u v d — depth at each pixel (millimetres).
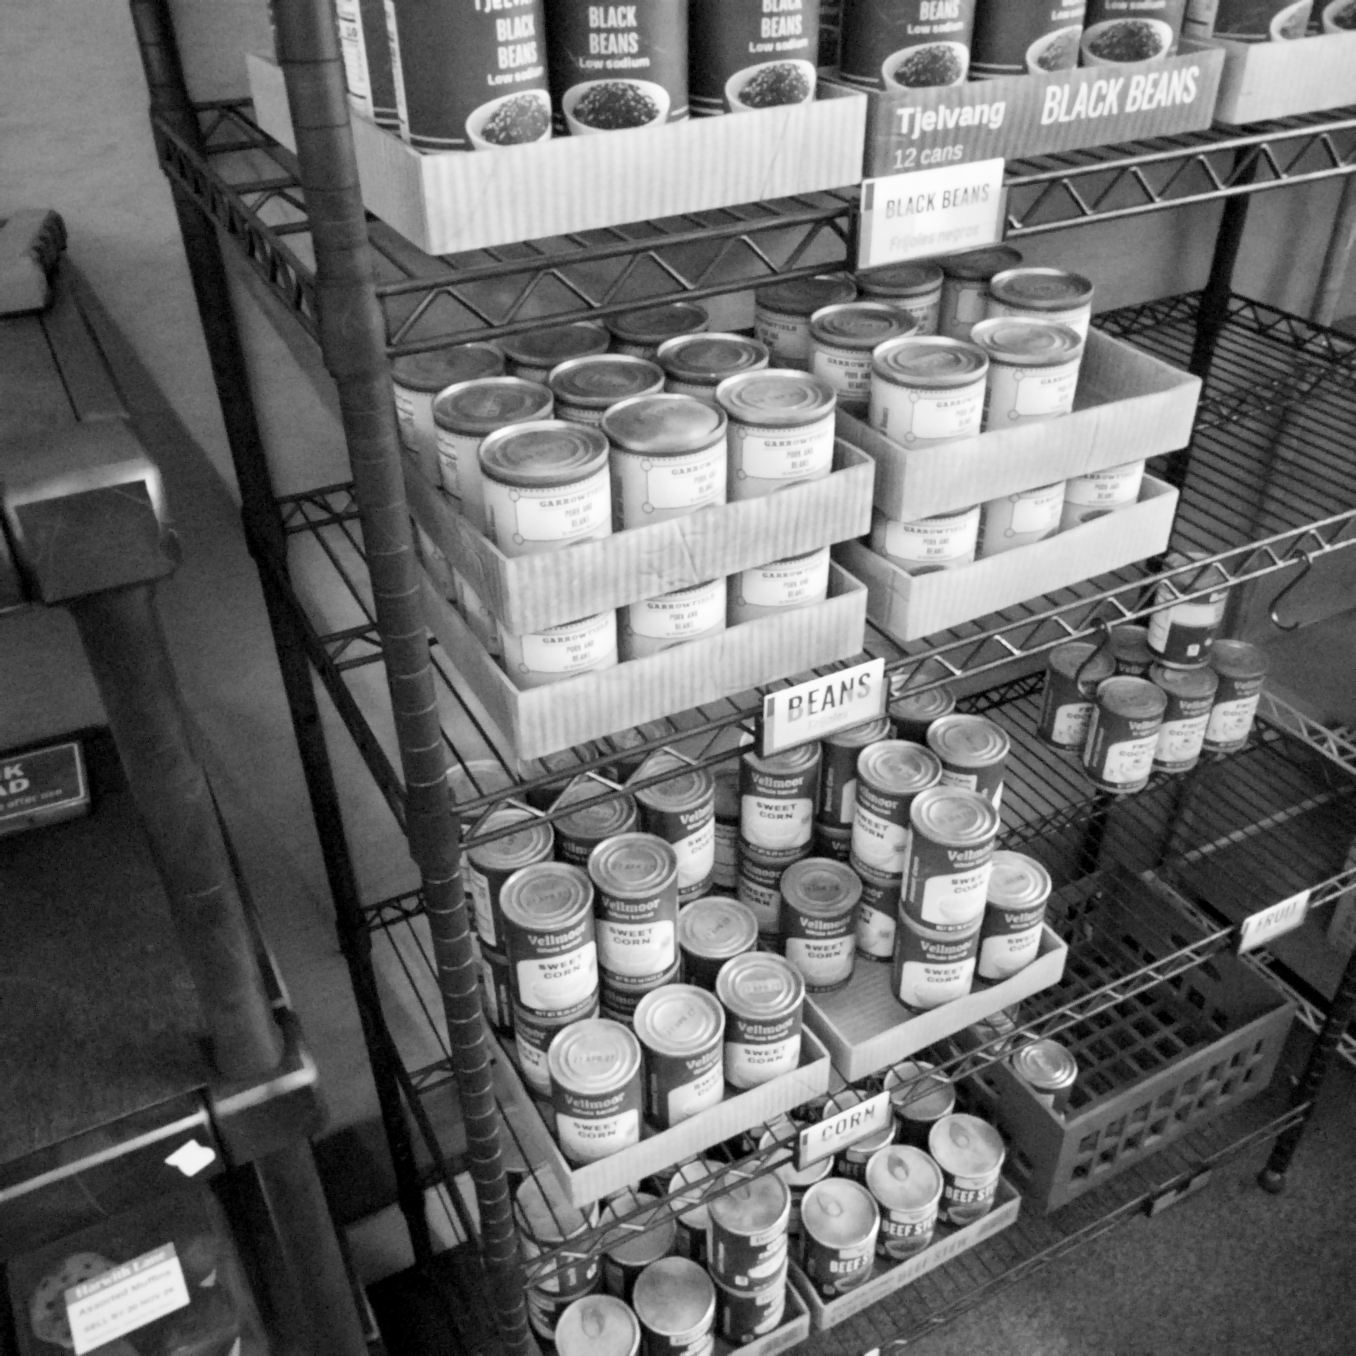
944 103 721
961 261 1035
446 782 768
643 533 762
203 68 940
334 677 888
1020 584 938
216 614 1160
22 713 1122
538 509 741
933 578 889
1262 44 807
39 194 932
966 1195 1518
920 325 1000
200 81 944
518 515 746
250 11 936
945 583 896
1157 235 1459
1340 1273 1731
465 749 1369
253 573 1156
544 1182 1375
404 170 630
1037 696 1788
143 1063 836
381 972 1474
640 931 1091
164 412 1050
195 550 1121
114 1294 1054
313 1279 956
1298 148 1493
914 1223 1478
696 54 685
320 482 1143
